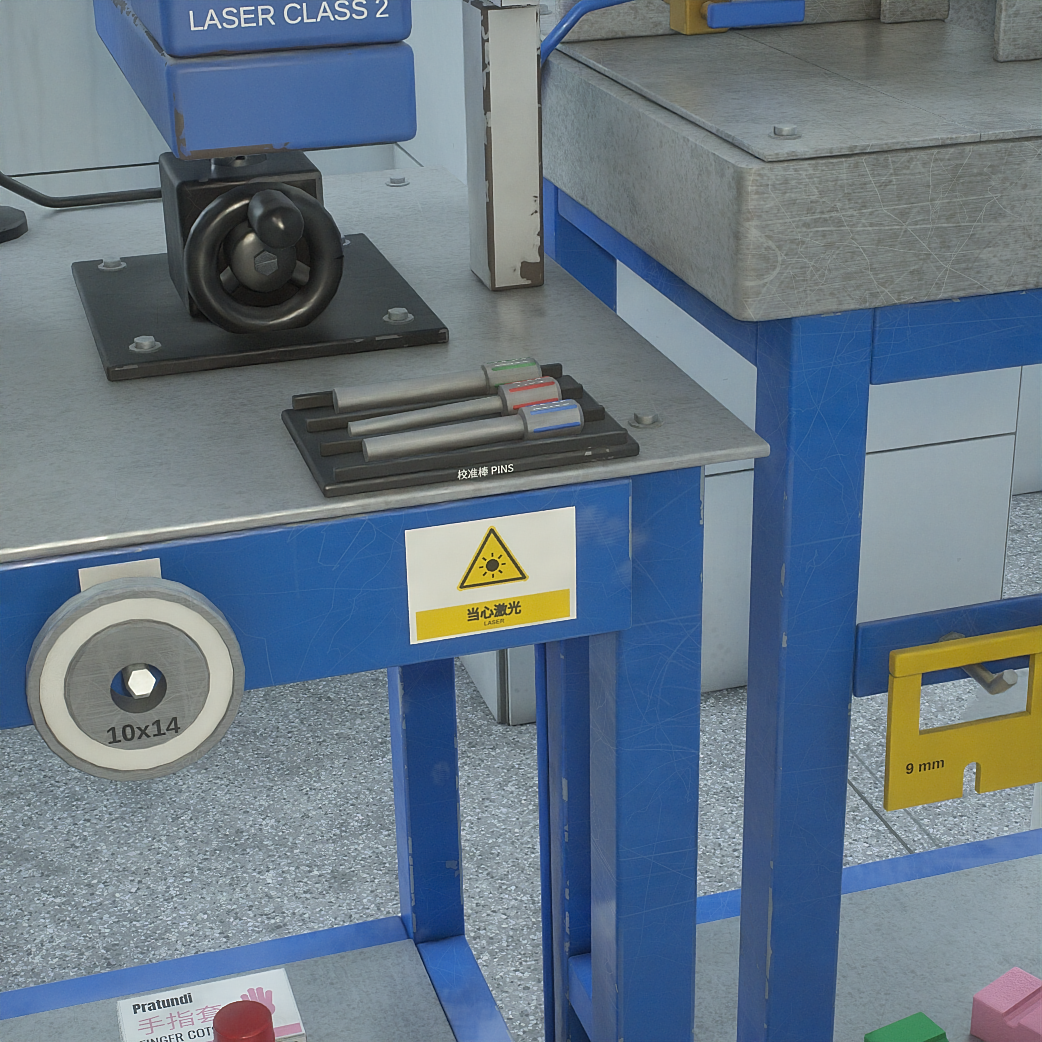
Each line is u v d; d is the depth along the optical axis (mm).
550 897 1379
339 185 1199
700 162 848
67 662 706
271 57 760
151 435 812
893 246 839
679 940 901
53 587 721
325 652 765
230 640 720
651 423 809
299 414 815
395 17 767
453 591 771
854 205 826
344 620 762
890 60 982
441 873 1384
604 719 861
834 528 898
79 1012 1328
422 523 756
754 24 961
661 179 897
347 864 1881
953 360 883
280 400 848
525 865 1873
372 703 2172
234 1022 999
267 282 909
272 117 768
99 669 707
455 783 1358
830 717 940
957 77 939
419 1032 1301
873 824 1926
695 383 857
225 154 769
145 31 819
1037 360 897
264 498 748
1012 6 960
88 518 734
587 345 908
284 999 1241
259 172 918
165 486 761
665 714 849
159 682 731
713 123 857
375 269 1002
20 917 1812
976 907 1417
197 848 1912
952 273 853
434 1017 1315
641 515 807
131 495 753
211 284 894
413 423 789
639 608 824
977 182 839
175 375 881
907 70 958
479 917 1797
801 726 937
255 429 816
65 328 948
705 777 2014
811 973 1000
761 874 982
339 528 746
